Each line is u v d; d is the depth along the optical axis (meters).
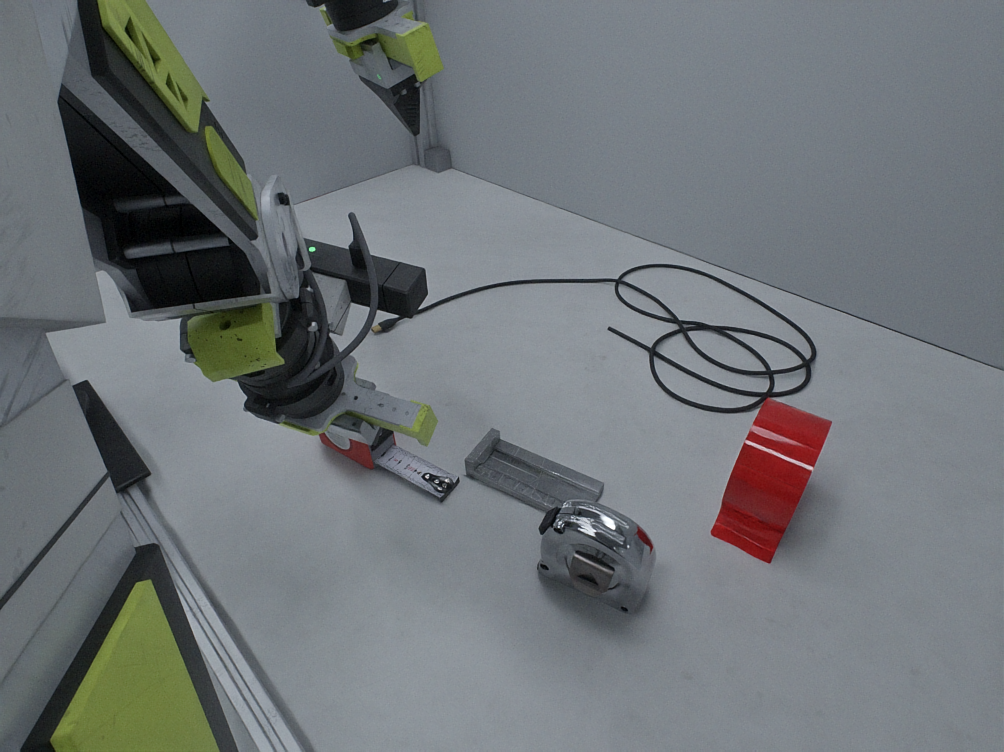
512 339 0.708
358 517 0.510
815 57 0.628
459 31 0.975
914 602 0.438
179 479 0.549
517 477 0.533
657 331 0.713
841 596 0.443
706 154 0.765
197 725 0.097
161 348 0.712
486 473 0.530
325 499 0.526
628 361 0.669
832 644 0.415
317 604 0.448
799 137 0.676
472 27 0.951
